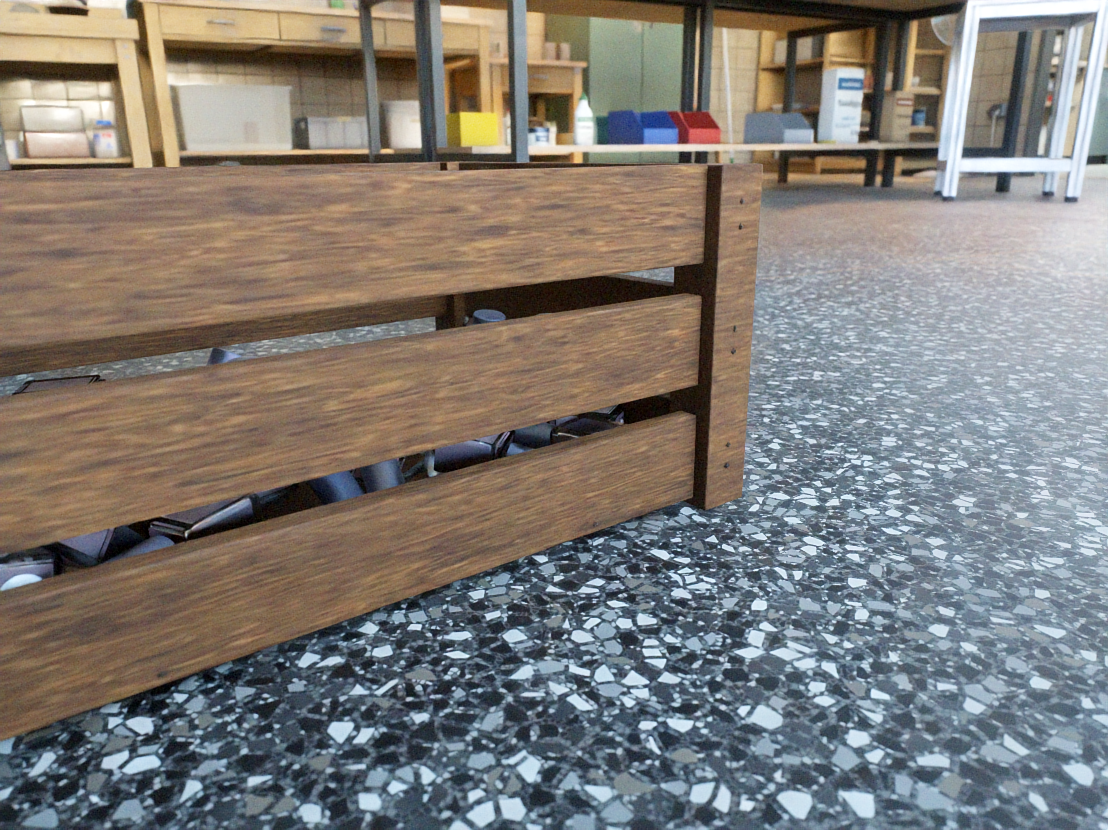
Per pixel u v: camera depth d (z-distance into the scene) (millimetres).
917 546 406
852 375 711
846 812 244
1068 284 1165
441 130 2834
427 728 281
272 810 247
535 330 361
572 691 300
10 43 3668
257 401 294
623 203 374
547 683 304
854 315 965
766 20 3974
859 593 364
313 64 4916
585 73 5234
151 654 292
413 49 4505
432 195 316
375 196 302
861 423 587
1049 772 259
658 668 312
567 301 523
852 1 3480
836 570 384
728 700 294
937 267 1341
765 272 1306
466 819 243
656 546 409
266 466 301
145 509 279
